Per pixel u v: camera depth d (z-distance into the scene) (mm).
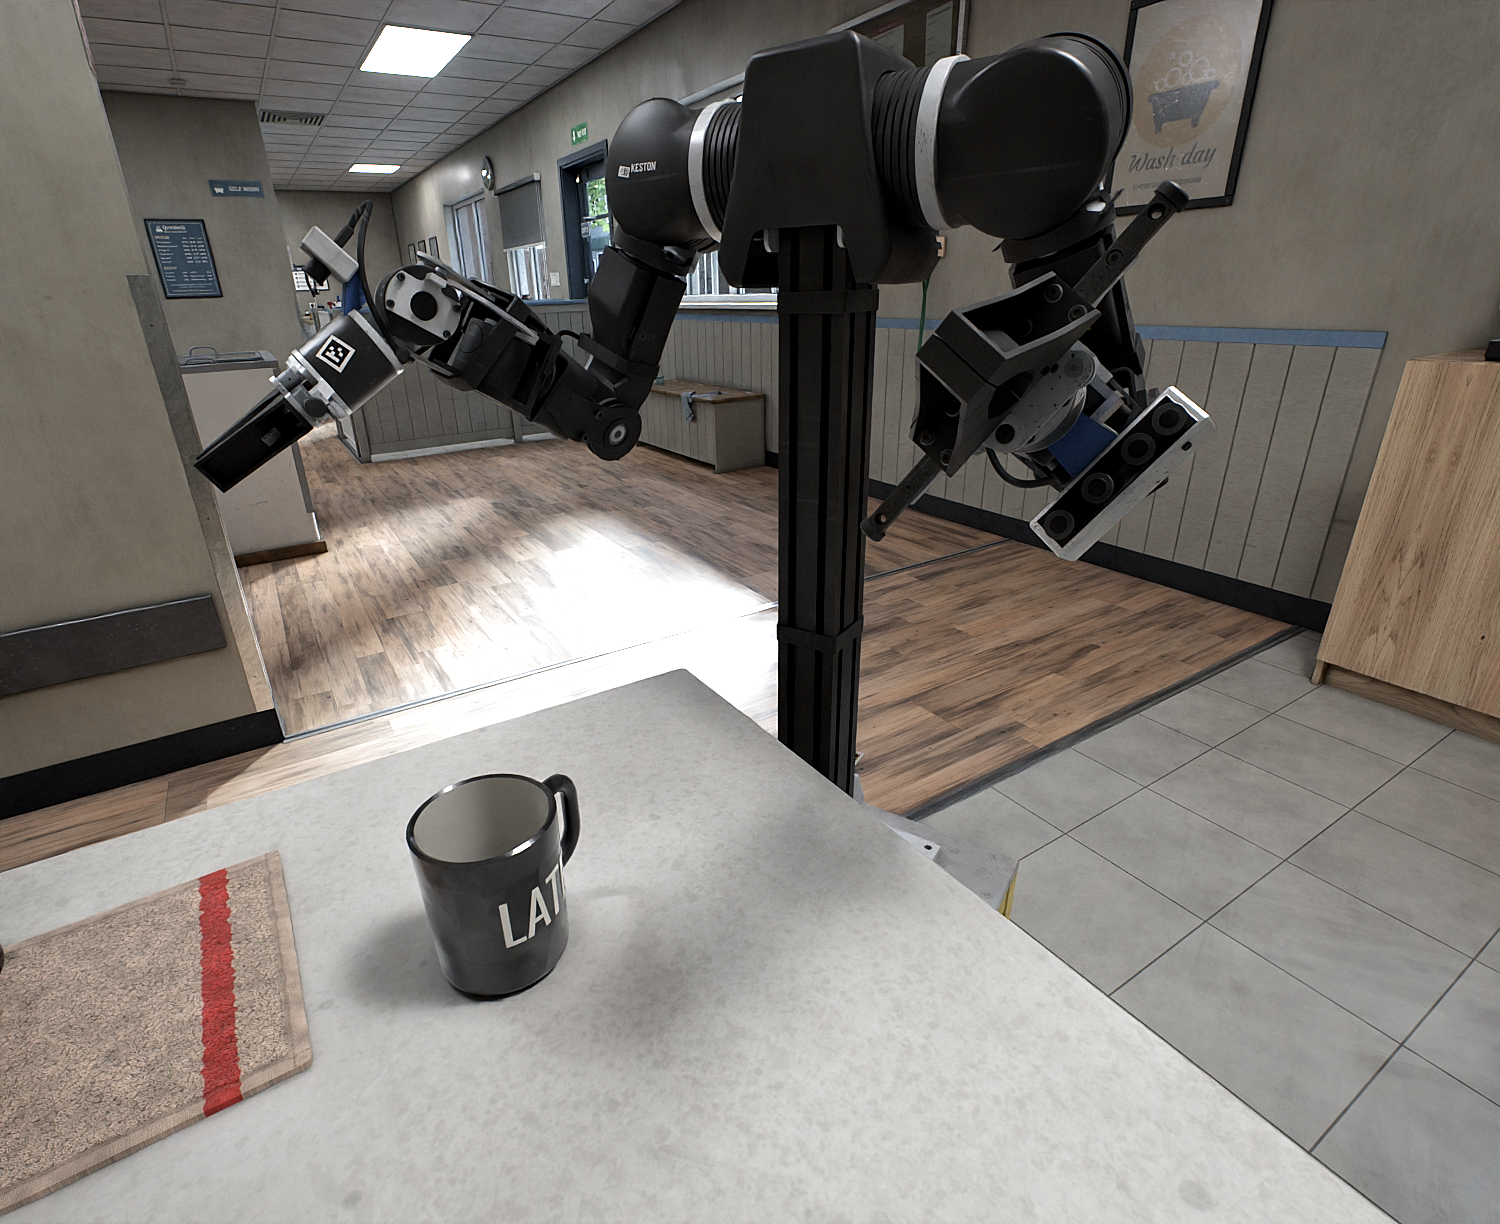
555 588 3117
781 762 618
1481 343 2051
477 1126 354
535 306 5892
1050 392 332
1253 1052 1180
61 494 1687
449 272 587
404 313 565
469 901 388
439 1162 340
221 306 7083
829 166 538
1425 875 1511
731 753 632
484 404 5933
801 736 763
